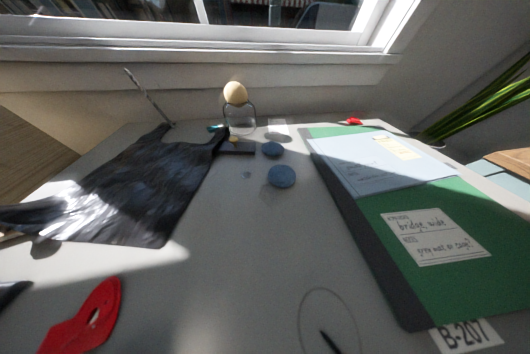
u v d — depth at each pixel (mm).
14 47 240
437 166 253
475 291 128
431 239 162
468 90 541
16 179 242
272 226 177
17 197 241
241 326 114
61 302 122
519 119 447
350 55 345
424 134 505
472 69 474
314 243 163
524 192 243
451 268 141
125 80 320
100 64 288
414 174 236
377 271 138
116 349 105
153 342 107
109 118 406
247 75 356
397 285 130
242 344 108
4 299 119
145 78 323
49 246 154
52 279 134
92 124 413
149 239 157
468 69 471
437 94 552
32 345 105
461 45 393
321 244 163
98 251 152
